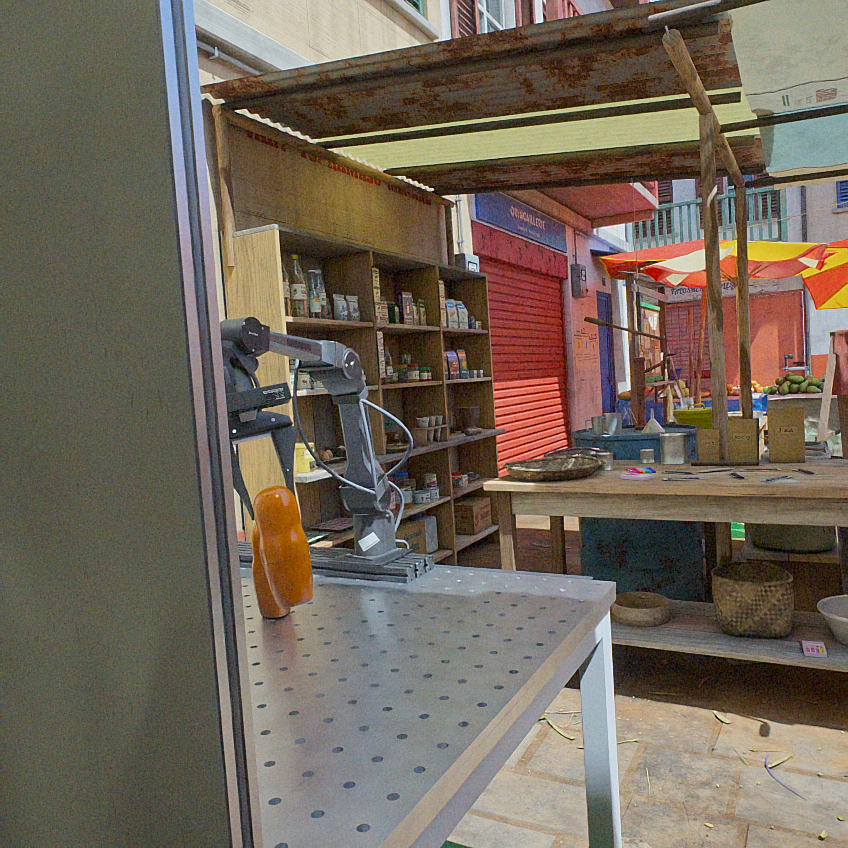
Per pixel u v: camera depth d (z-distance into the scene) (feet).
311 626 3.828
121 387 1.510
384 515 4.844
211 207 10.213
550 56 7.981
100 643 1.626
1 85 1.627
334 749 2.531
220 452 1.504
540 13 22.942
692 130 10.913
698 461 9.227
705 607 9.061
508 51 8.285
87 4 1.459
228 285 10.258
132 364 1.490
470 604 4.021
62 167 1.546
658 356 22.464
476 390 16.279
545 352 23.322
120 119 1.445
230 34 10.321
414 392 14.355
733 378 40.495
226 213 10.113
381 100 10.069
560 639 3.409
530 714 3.095
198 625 1.475
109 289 1.501
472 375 15.457
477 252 18.274
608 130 11.210
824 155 10.663
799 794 6.251
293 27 11.948
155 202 1.426
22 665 1.763
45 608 1.720
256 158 11.066
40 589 1.721
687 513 7.585
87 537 1.618
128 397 1.503
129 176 1.448
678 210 40.984
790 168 11.469
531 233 21.398
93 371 1.550
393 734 2.599
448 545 14.280
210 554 1.471
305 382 10.406
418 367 13.598
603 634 4.133
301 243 10.862
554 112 10.375
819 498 6.973
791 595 7.851
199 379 1.458
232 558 1.525
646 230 42.023
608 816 4.211
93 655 1.649
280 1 11.672
